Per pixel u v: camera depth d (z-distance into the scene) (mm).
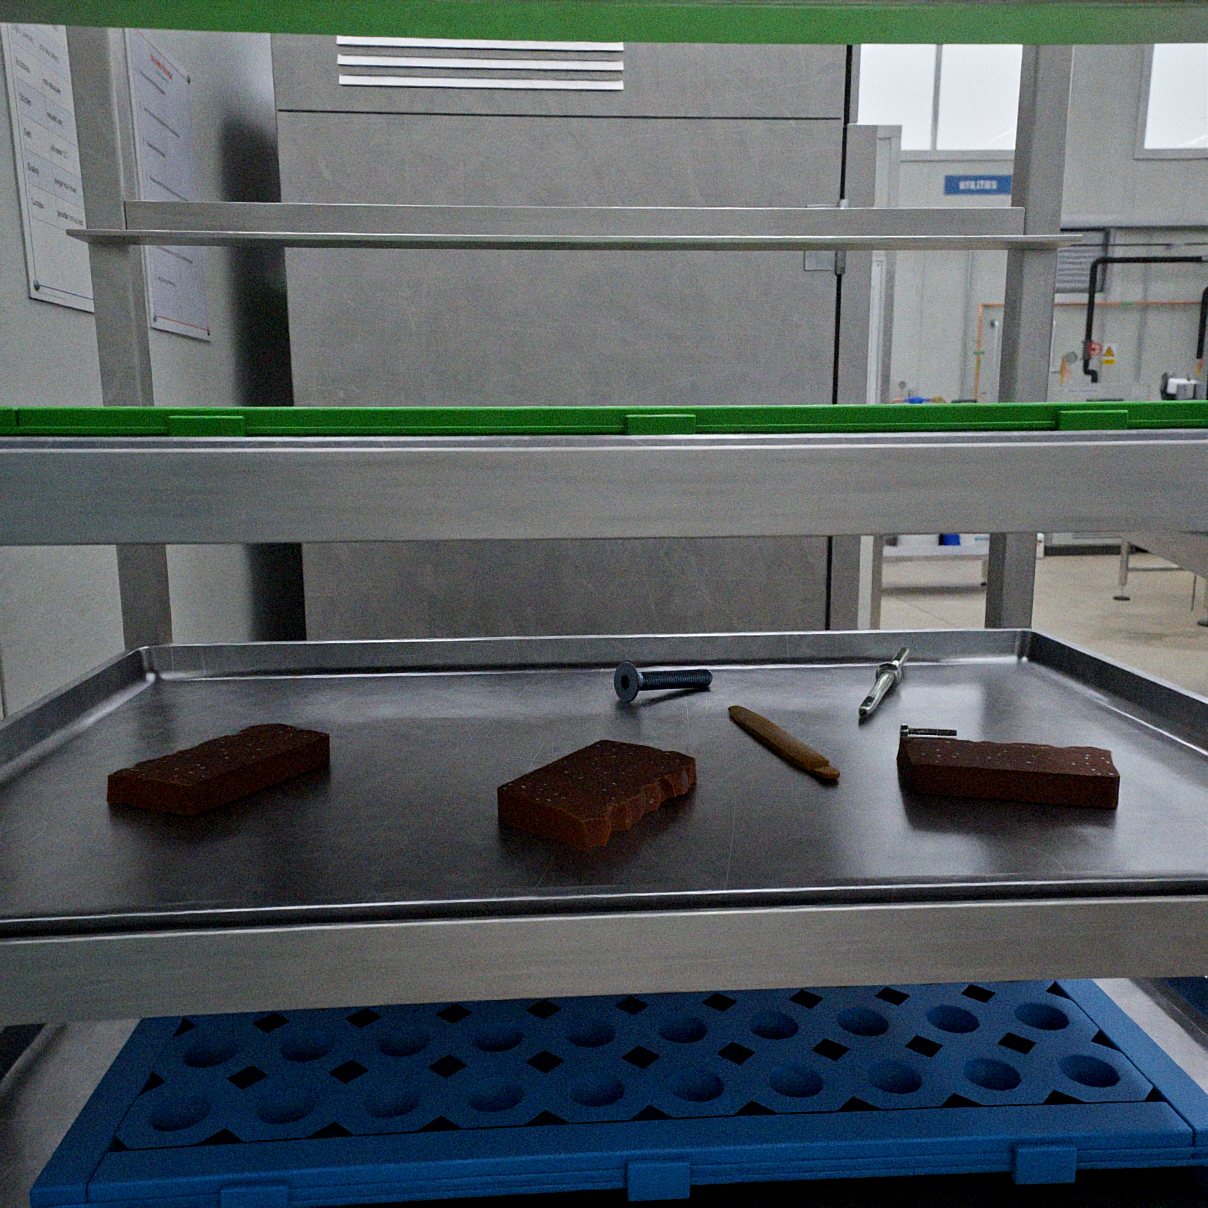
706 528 311
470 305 1396
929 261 10070
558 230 698
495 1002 525
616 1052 483
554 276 1397
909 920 336
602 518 308
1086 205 10082
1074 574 8732
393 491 303
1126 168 10051
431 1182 414
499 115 1359
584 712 627
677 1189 419
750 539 1473
